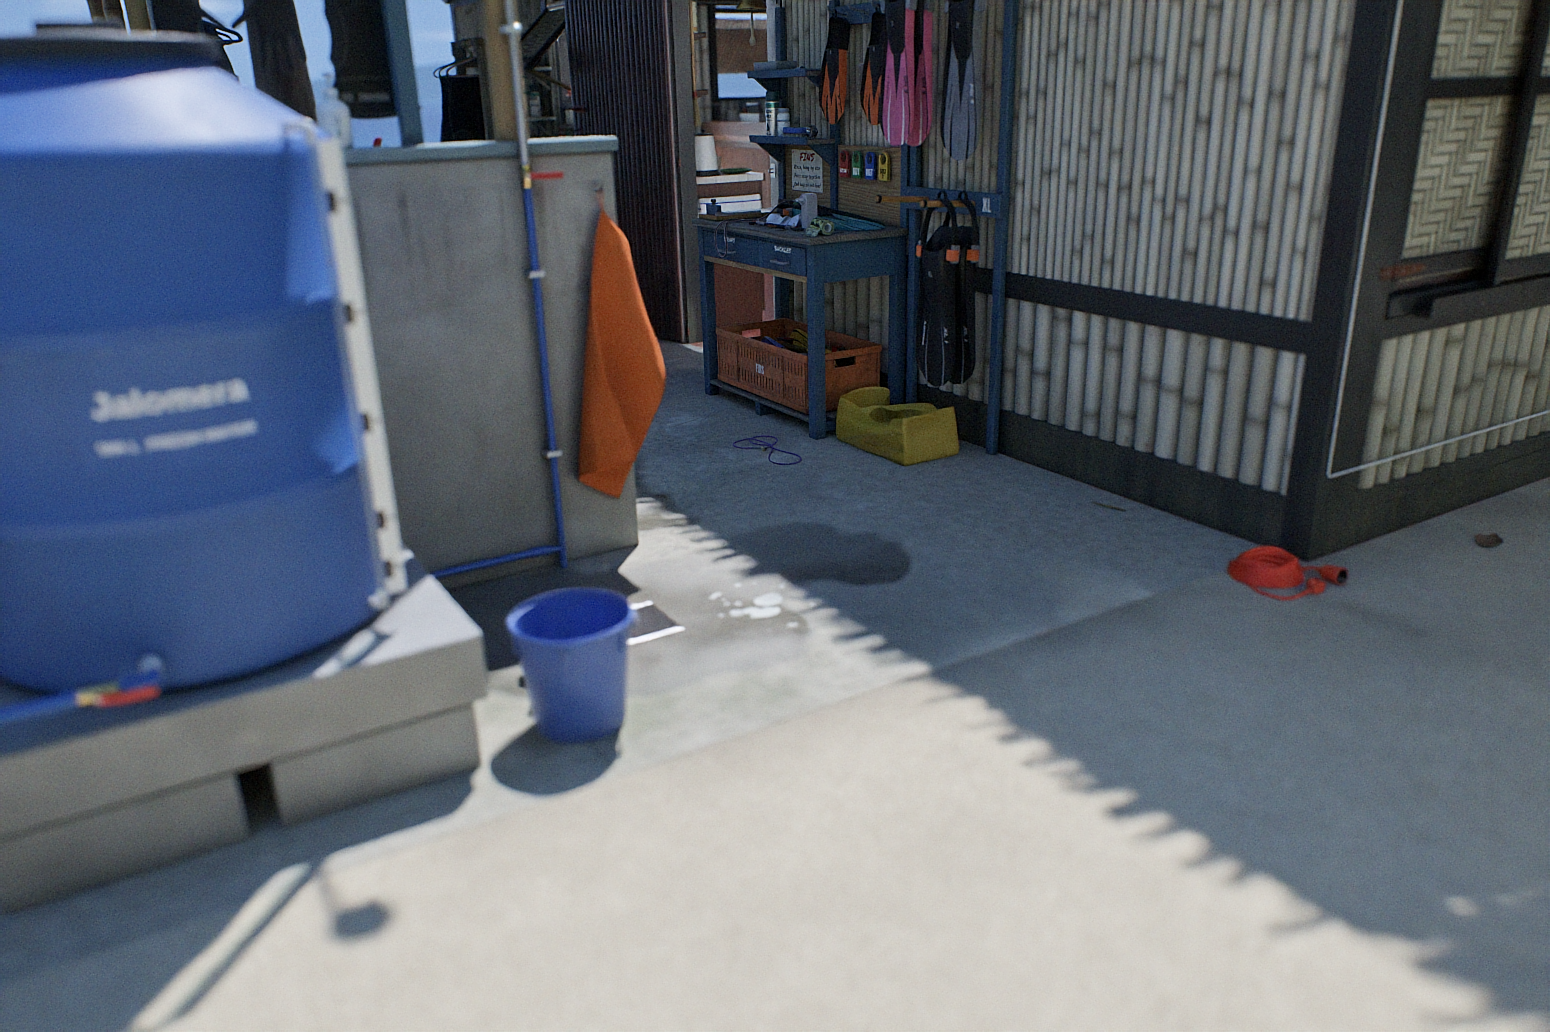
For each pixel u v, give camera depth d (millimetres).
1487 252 3299
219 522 2007
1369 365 3145
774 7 4954
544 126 7465
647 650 2848
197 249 1880
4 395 1854
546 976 1804
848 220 4561
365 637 2272
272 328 2003
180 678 2061
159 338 1874
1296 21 2972
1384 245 3022
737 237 4716
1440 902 1915
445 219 2930
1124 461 3778
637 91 6011
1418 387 3322
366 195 2815
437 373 3033
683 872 2036
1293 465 3240
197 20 2645
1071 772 2302
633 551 3466
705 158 6238
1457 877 1973
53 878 1988
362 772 2234
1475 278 3350
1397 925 1866
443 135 7547
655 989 1772
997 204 3954
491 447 3171
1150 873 2003
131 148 1793
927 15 3965
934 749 2394
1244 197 3206
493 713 2575
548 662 2354
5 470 1904
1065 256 3820
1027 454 4169
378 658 2186
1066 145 3720
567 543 3379
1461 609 2958
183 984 1806
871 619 2983
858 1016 1710
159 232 1839
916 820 2164
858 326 4911
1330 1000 1718
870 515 3708
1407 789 2219
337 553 2209
